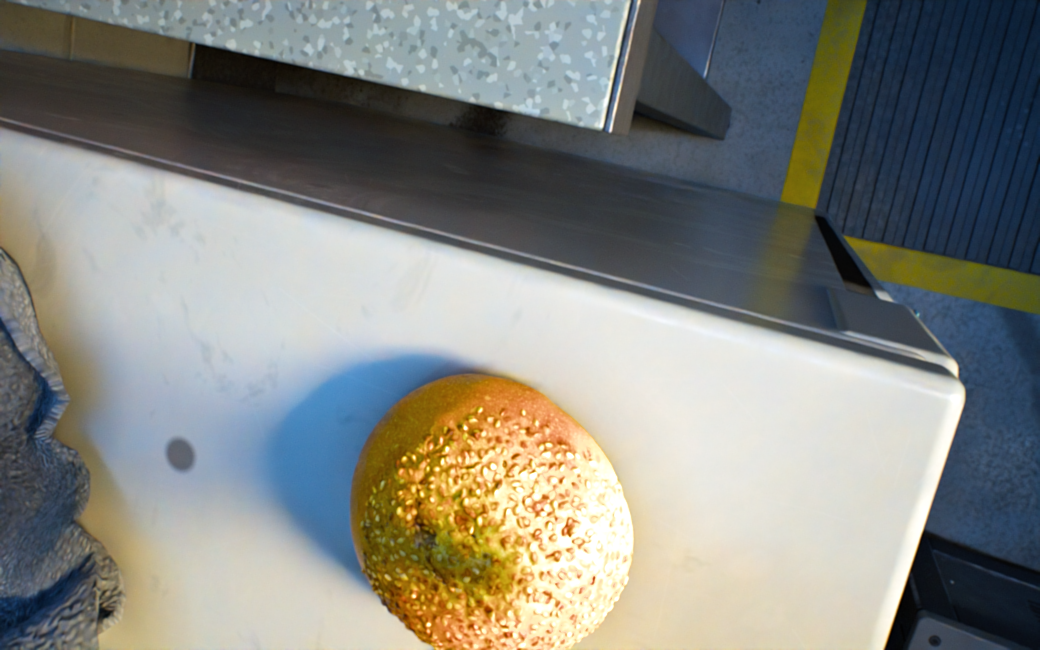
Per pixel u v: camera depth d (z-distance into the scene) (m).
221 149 0.356
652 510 0.237
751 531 0.231
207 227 0.264
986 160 1.071
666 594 0.240
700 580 0.237
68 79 0.554
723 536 0.233
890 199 1.109
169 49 1.096
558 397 0.240
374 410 0.257
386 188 0.346
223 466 0.276
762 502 0.229
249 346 0.266
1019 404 1.103
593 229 0.360
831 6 1.096
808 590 0.229
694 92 0.730
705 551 0.235
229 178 0.285
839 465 0.222
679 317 0.228
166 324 0.274
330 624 0.273
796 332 0.228
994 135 1.065
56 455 0.274
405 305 0.250
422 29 0.319
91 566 0.260
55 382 0.263
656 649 0.243
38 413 0.275
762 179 1.151
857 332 0.243
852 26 1.089
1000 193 1.072
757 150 1.148
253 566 0.278
